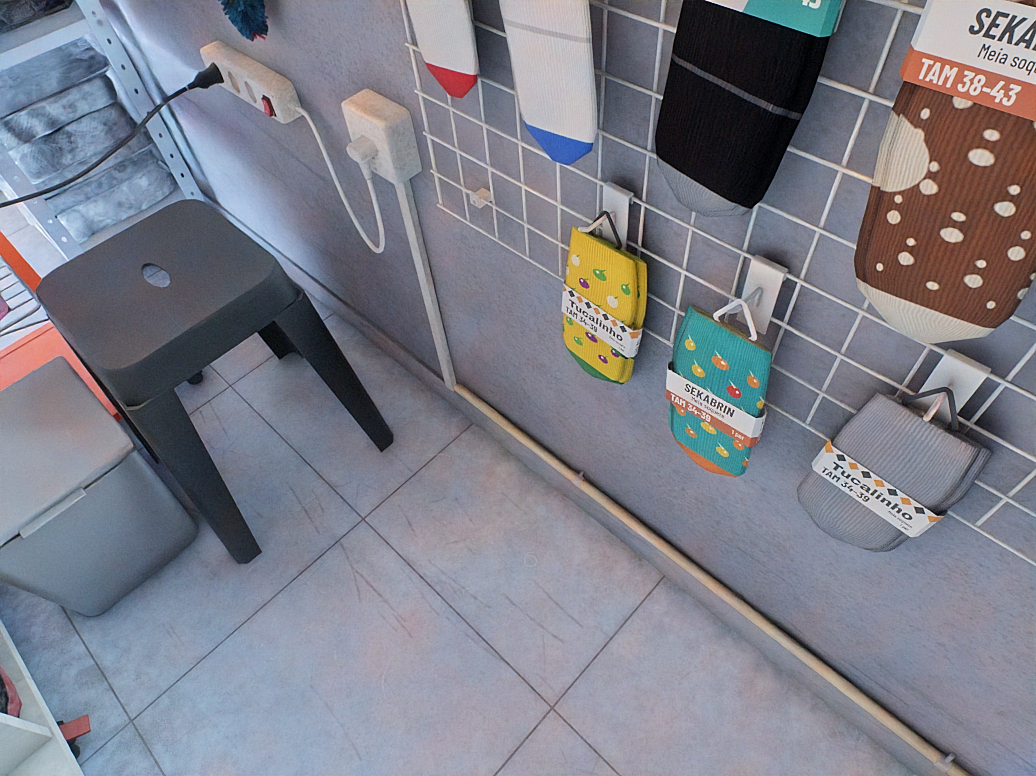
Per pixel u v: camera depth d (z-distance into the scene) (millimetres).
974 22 301
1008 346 448
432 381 1317
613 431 924
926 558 634
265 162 1244
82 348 867
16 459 955
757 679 987
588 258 650
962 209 357
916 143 352
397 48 729
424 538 1160
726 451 655
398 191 909
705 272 607
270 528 1194
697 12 412
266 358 1437
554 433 1072
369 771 953
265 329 1348
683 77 448
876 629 767
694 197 508
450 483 1221
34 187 1336
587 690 995
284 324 970
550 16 473
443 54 614
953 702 749
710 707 969
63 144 1396
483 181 771
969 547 586
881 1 359
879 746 924
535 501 1187
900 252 398
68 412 1000
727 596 956
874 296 428
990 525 554
